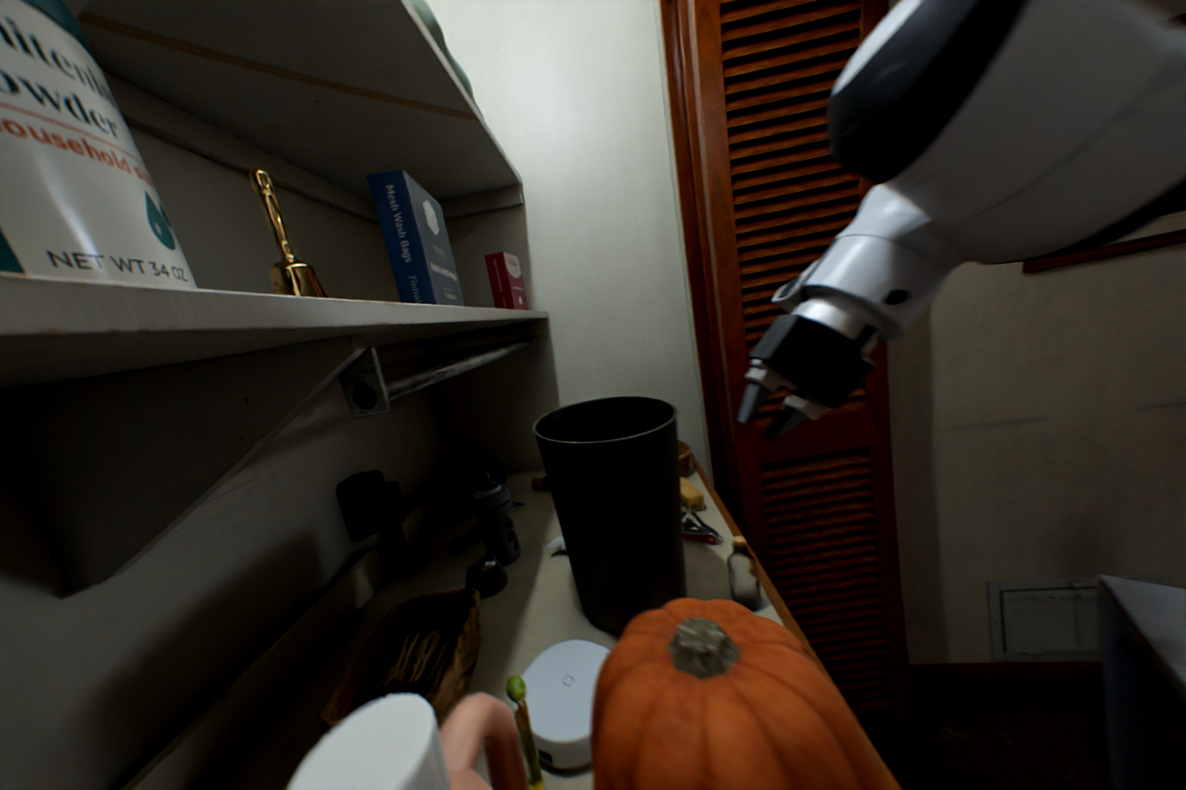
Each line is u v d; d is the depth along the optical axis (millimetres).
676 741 254
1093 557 1280
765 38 885
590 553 553
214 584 577
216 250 660
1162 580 1278
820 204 949
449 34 1093
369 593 790
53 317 146
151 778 457
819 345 351
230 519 609
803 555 1095
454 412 1296
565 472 526
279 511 686
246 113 660
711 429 1170
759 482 1042
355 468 879
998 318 1161
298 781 188
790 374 355
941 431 1229
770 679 276
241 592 610
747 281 959
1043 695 1348
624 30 1070
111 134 206
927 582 1324
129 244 199
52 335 146
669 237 1159
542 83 1102
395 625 618
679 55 994
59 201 181
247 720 549
